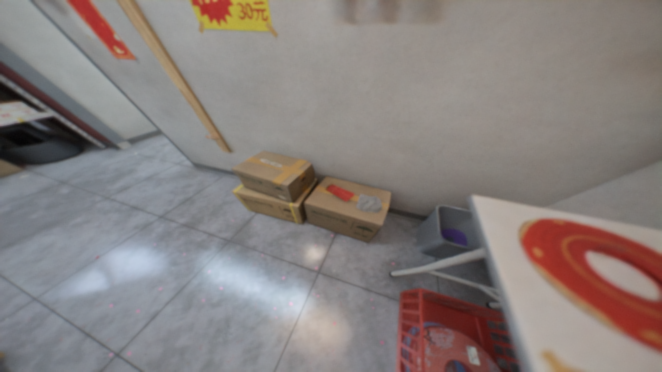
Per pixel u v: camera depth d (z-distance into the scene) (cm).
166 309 74.9
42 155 158.6
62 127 192.5
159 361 62.6
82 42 81.5
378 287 82.9
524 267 26.6
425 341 60.4
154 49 70.3
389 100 59.4
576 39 37.0
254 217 115.7
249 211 119.9
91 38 77.9
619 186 55.8
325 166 100.8
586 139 50.9
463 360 56.6
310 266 90.4
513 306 22.6
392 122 65.6
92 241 100.2
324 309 75.6
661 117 42.5
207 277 85.5
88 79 156.1
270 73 64.9
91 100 161.7
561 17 35.4
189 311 74.5
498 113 52.5
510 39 39.9
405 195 99.5
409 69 50.5
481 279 86.3
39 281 83.1
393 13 42.4
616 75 39.3
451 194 87.1
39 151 156.4
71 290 80.2
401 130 67.1
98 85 162.3
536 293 23.8
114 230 106.3
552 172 62.0
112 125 179.5
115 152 182.6
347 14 45.1
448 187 83.8
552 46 38.8
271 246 99.1
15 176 147.8
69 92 149.5
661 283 25.0
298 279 85.3
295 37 52.9
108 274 86.0
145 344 66.1
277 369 61.4
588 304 22.0
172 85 86.1
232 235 104.5
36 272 86.3
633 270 26.4
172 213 117.6
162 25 62.9
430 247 85.3
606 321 20.7
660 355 19.1
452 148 66.6
